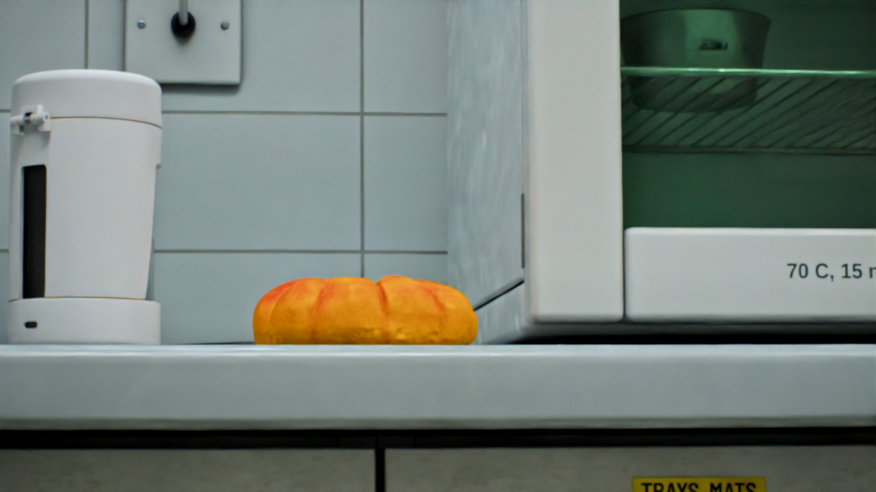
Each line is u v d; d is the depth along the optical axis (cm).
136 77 112.4
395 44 168.4
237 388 103.7
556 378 105.3
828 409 106.6
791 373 106.6
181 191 165.6
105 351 103.4
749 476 108.4
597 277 121.4
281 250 166.0
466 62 149.9
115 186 111.0
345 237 166.6
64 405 102.7
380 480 108.4
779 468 108.6
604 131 122.2
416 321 110.8
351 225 166.7
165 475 105.4
